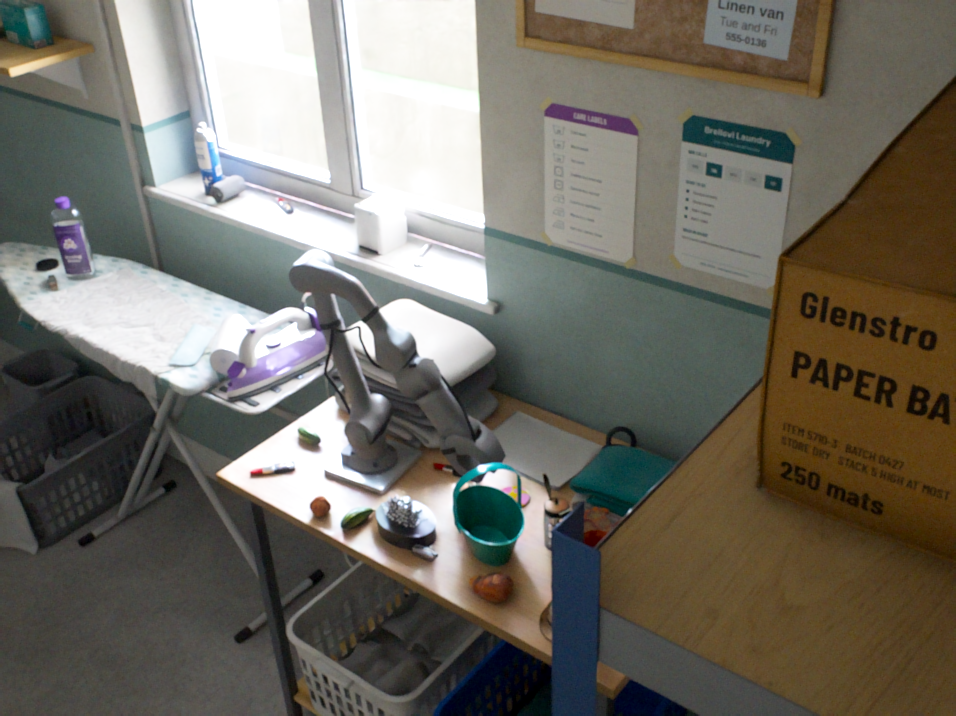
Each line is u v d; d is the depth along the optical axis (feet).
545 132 6.836
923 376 2.103
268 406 8.031
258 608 10.220
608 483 6.698
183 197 9.782
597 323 7.321
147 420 11.588
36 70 9.574
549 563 6.563
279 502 7.179
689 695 2.149
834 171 5.741
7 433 11.628
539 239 7.300
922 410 2.138
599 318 7.288
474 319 8.087
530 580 6.445
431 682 7.683
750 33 5.643
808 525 2.392
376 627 9.167
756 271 6.327
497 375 8.217
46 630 10.099
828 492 2.381
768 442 2.413
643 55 6.107
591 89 6.474
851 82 5.463
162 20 9.503
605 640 2.239
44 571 10.795
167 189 9.956
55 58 9.336
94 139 10.316
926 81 5.230
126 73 9.469
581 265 7.170
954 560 2.270
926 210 2.325
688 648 2.104
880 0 5.190
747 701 2.048
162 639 9.935
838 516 2.396
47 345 13.233
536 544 6.713
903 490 2.255
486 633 8.234
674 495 2.500
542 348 7.771
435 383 6.835
